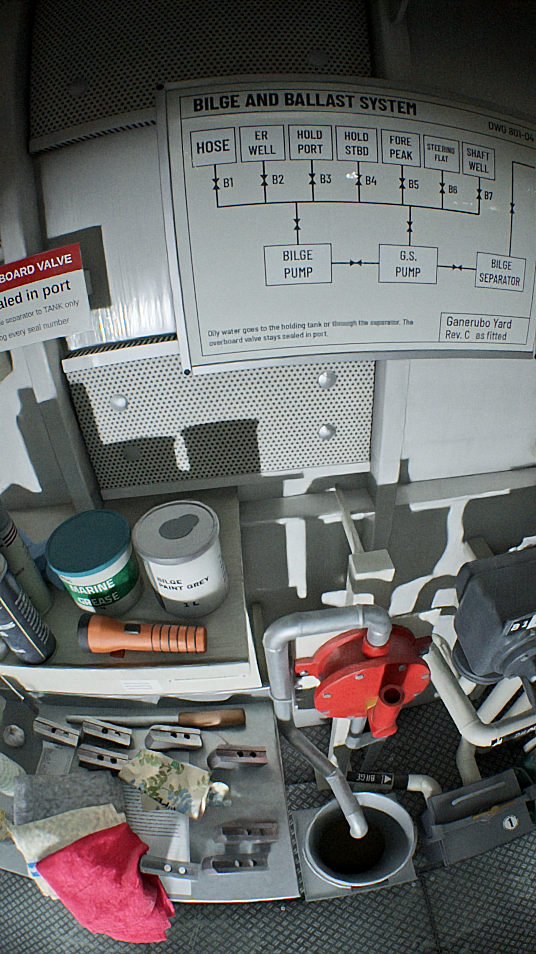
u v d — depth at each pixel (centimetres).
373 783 110.3
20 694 70.4
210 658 50.1
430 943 69.7
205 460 73.0
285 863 49.6
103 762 60.3
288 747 144.4
